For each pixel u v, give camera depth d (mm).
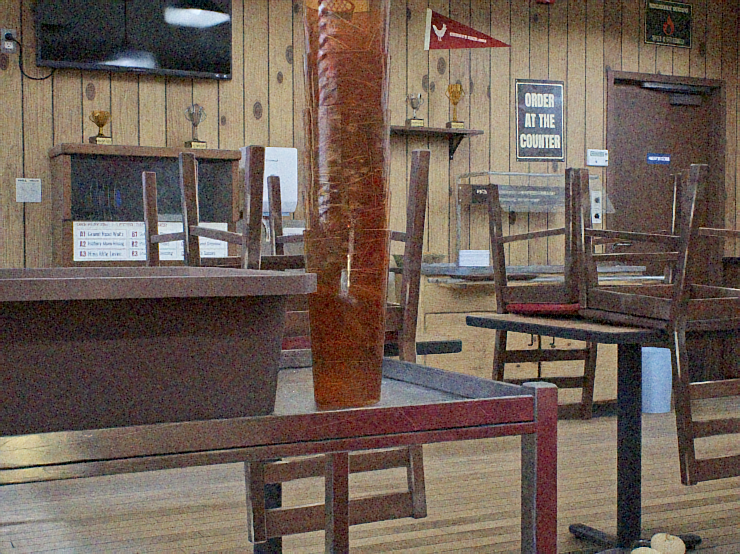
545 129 6372
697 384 2770
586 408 3745
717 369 7031
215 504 3940
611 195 6595
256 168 2139
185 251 2563
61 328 772
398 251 5954
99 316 783
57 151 4821
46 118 5085
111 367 793
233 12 5484
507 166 6261
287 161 5502
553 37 6380
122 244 4919
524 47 6290
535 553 899
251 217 2158
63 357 776
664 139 6884
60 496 4076
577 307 3176
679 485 4249
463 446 5065
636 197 6796
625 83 6711
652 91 6828
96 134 5192
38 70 5063
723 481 4323
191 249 2553
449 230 6097
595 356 3730
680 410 2737
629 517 3225
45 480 718
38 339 766
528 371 5636
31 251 5072
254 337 840
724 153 6998
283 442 794
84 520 3719
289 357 1278
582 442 5168
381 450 2352
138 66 5168
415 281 2366
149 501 3990
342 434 814
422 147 6003
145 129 5298
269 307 844
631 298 2908
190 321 815
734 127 7046
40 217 5086
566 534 3528
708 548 3371
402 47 5927
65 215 4763
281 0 5600
